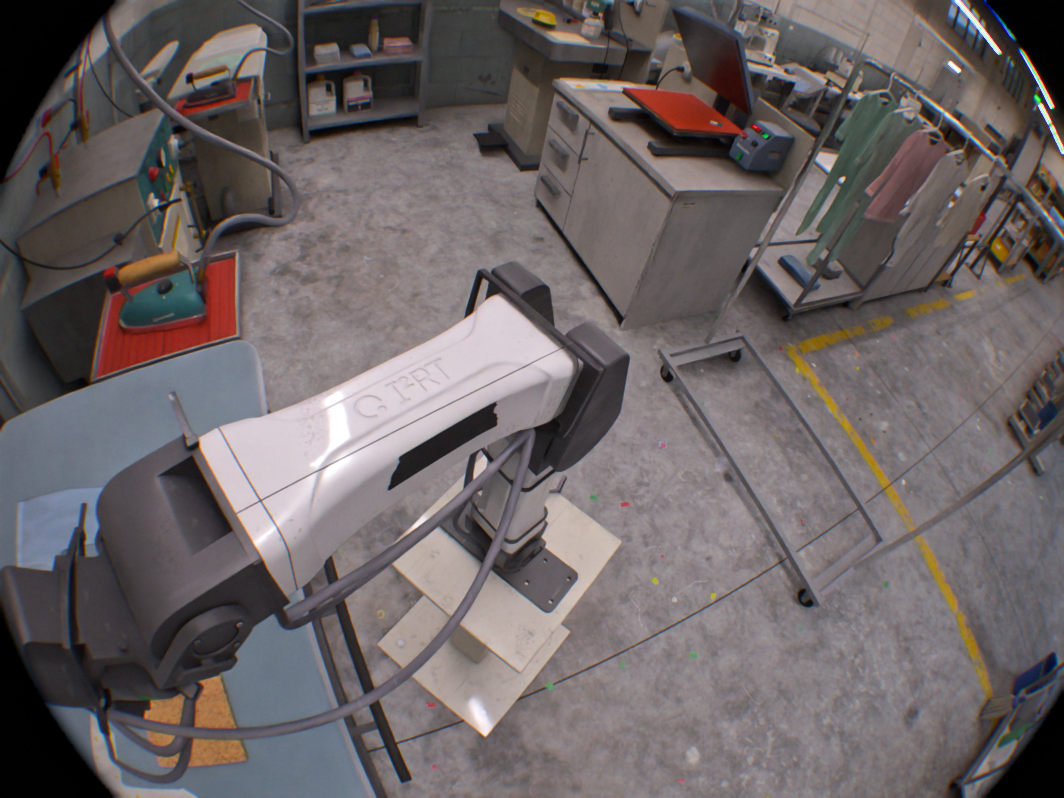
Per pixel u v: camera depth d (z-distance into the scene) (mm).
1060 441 2631
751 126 1682
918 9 3487
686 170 1708
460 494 262
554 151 2199
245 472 172
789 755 1259
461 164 2799
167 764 370
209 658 153
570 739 1236
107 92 1291
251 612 174
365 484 196
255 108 1590
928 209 1048
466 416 226
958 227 1005
